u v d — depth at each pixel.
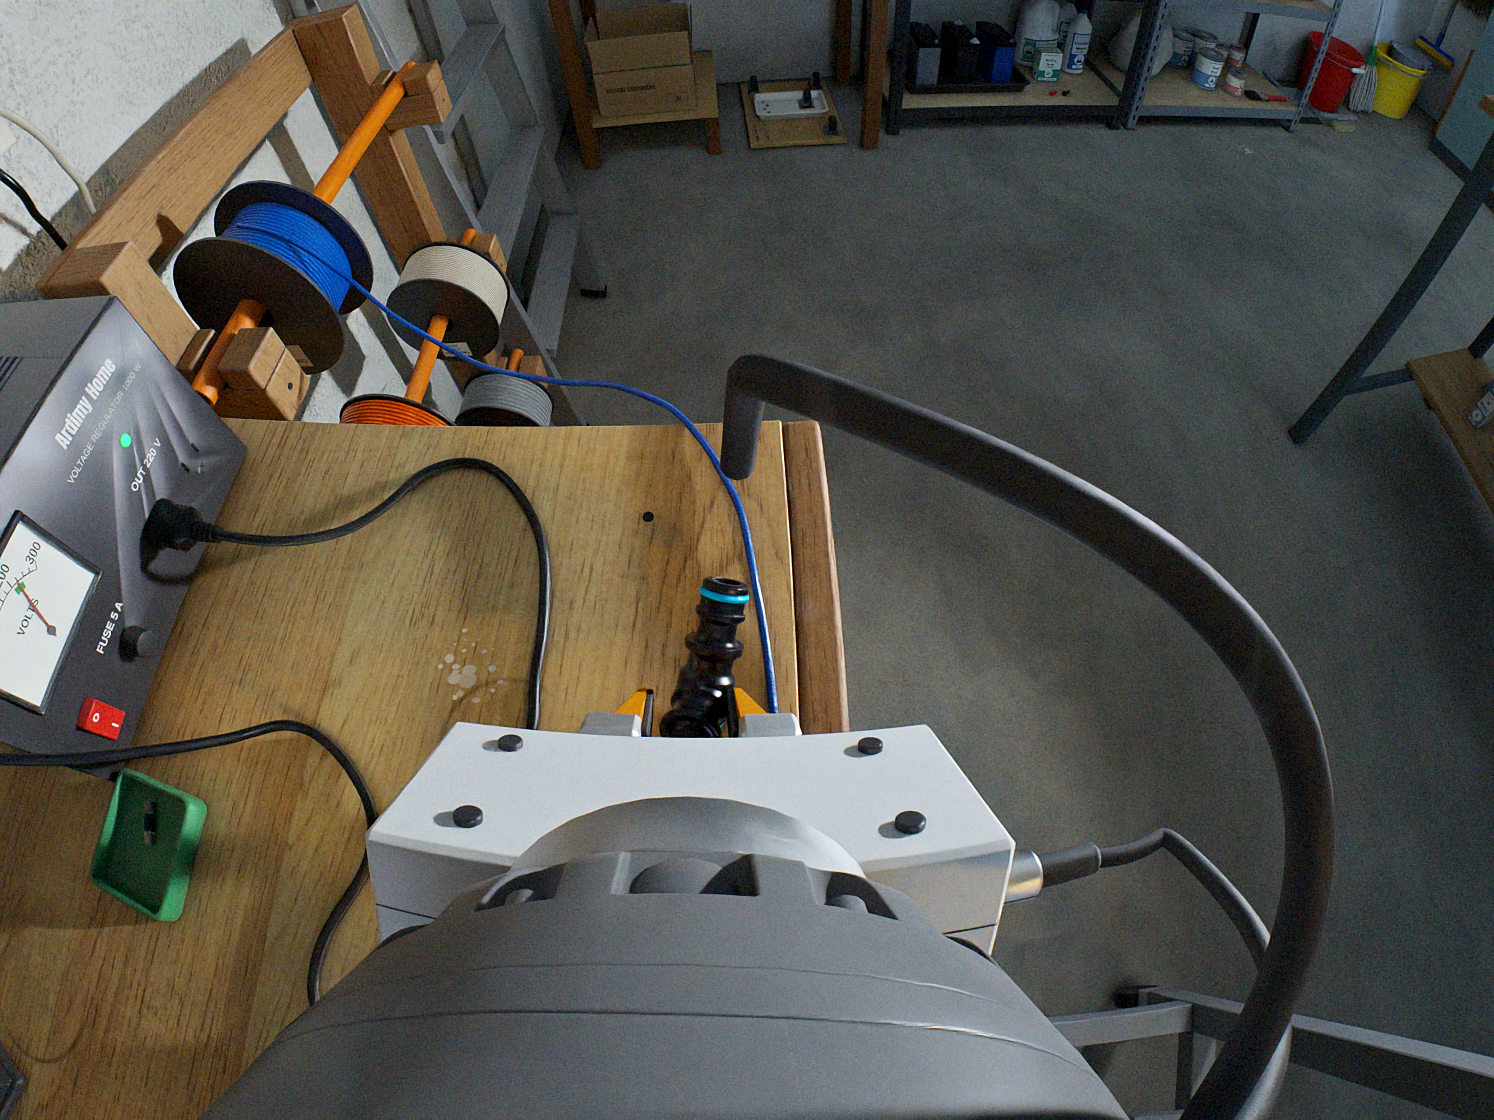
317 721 0.234
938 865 0.079
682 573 0.267
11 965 0.129
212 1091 0.109
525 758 0.126
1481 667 0.462
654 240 1.802
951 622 0.947
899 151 1.928
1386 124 1.621
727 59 2.340
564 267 1.365
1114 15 1.966
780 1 2.158
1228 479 0.965
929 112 1.924
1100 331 1.303
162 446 0.280
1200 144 1.723
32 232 0.421
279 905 0.174
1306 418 0.925
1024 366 1.286
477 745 0.131
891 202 1.757
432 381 1.195
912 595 0.999
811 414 0.058
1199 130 1.779
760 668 0.231
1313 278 1.233
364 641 0.261
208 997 0.140
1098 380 1.214
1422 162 1.422
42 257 0.431
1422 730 0.466
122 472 0.253
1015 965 0.527
